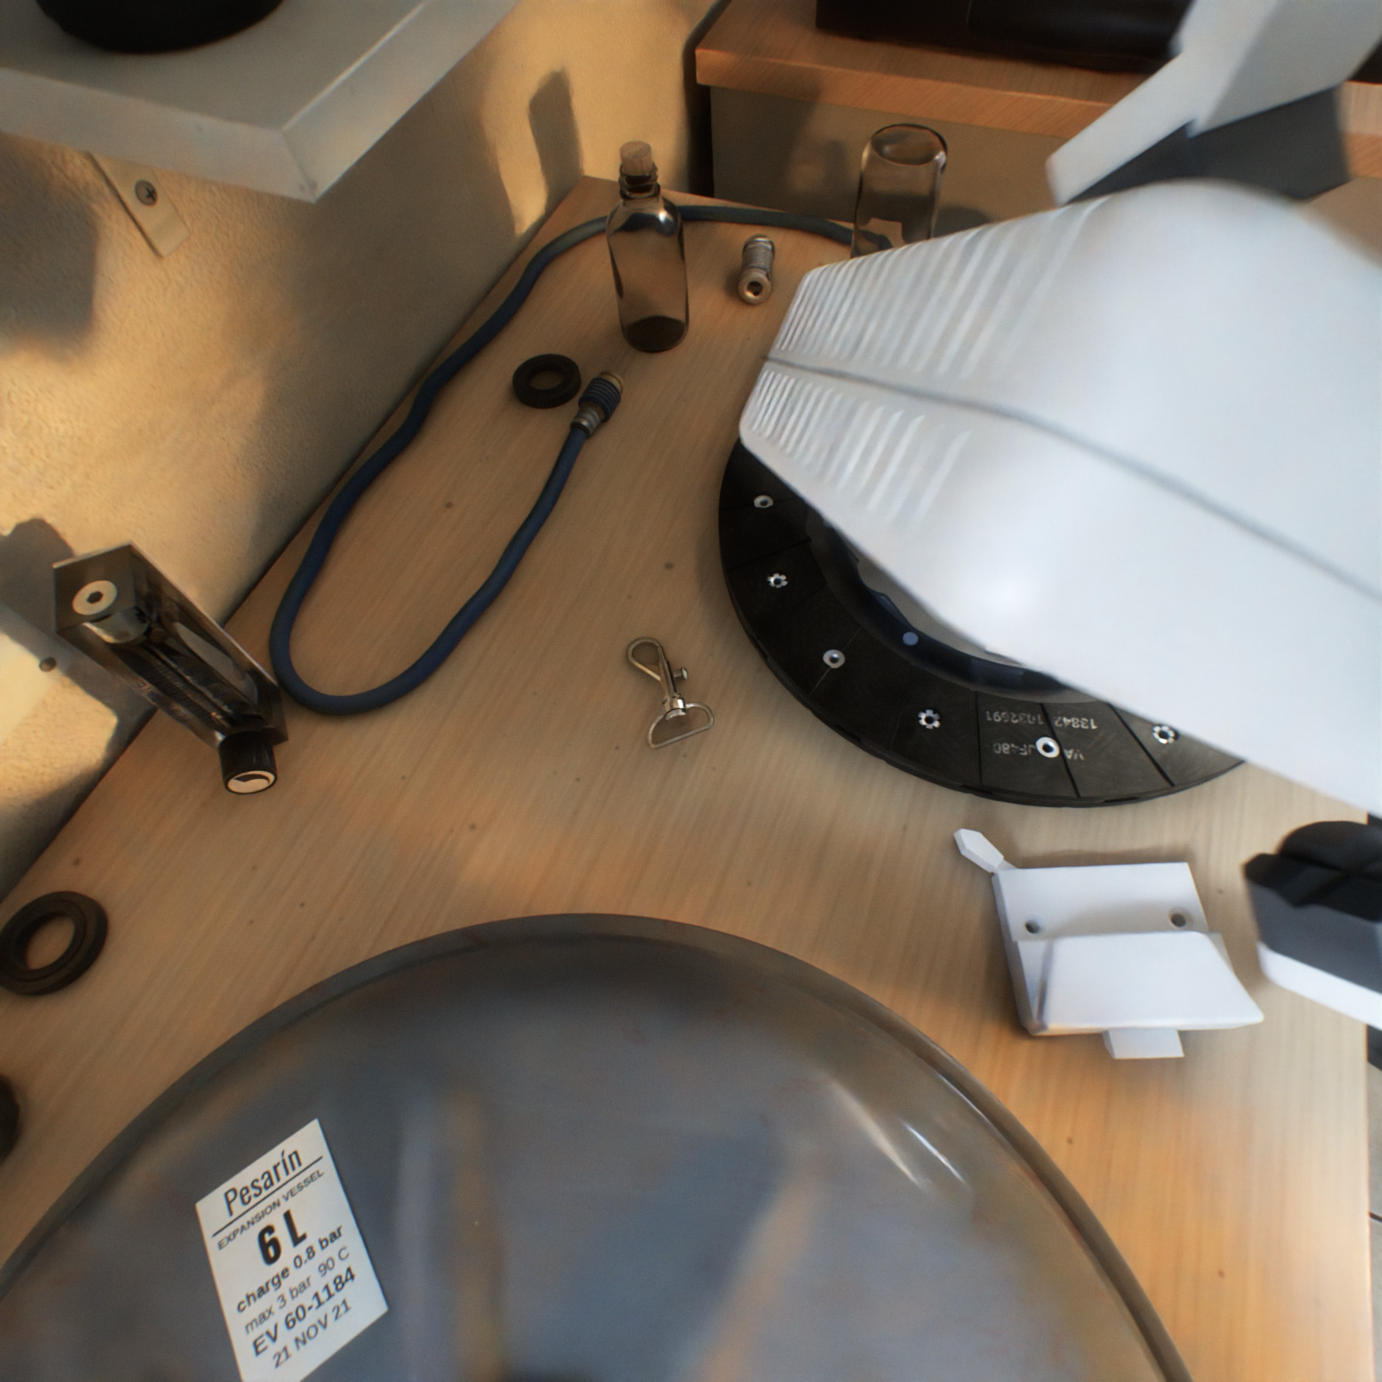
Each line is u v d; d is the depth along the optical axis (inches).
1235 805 12.60
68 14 7.60
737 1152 7.85
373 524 16.27
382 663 14.64
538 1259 7.47
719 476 16.44
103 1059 11.58
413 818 13.15
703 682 14.13
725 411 17.34
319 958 12.13
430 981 9.29
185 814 13.38
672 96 26.00
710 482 16.38
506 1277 7.41
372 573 15.66
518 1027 8.58
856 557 14.25
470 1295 7.21
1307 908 3.66
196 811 13.39
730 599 14.96
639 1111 8.07
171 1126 8.68
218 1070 9.61
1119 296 2.27
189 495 14.00
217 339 13.62
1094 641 2.49
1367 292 2.16
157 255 12.30
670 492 16.30
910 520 2.90
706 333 18.61
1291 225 2.09
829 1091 8.20
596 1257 7.46
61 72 7.67
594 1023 8.57
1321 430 2.29
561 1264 7.44
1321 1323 9.55
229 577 15.33
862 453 3.57
